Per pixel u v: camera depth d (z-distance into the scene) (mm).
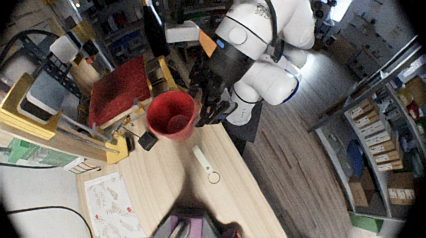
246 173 255
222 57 135
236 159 272
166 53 446
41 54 141
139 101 233
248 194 231
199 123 219
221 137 299
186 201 228
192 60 1442
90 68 276
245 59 143
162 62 348
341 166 703
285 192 787
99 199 203
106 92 257
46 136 63
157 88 379
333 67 1673
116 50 893
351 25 1157
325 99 1239
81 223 153
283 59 288
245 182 245
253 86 280
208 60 148
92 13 500
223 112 167
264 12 86
